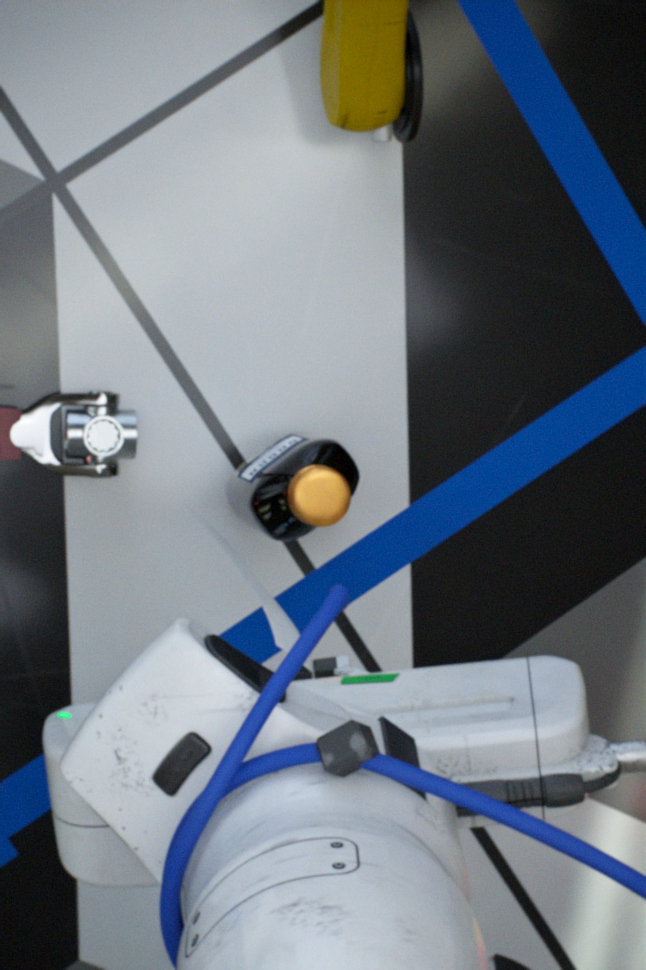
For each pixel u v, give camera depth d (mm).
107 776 613
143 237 1126
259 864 534
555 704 684
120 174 1120
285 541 1157
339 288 1150
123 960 1160
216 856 576
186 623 615
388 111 1083
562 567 1192
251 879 528
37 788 1141
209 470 1145
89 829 673
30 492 1125
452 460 1173
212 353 1139
